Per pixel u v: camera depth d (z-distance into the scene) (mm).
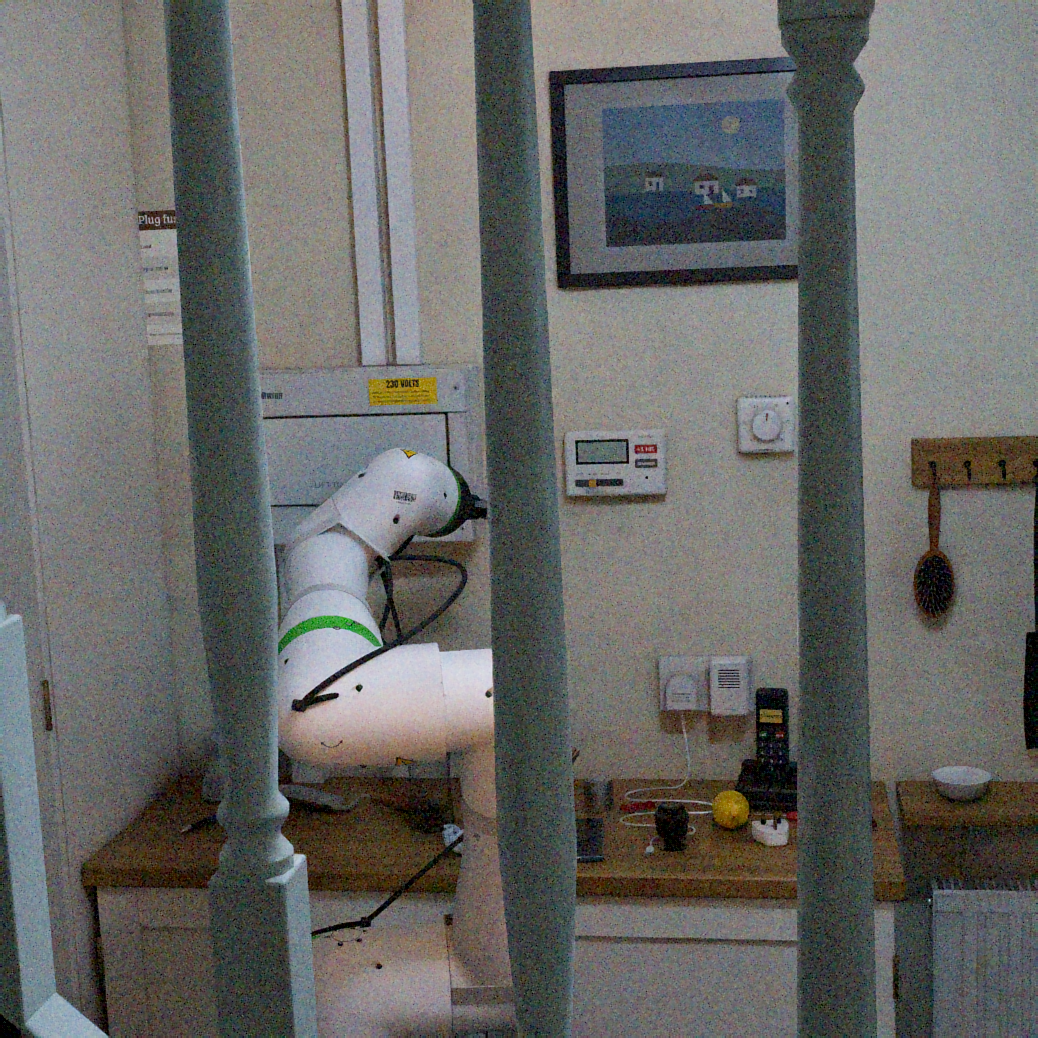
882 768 2527
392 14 2427
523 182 575
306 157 2508
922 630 2483
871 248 2403
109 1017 2350
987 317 2394
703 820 2383
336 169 2504
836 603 579
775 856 2229
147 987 2342
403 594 2598
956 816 2364
